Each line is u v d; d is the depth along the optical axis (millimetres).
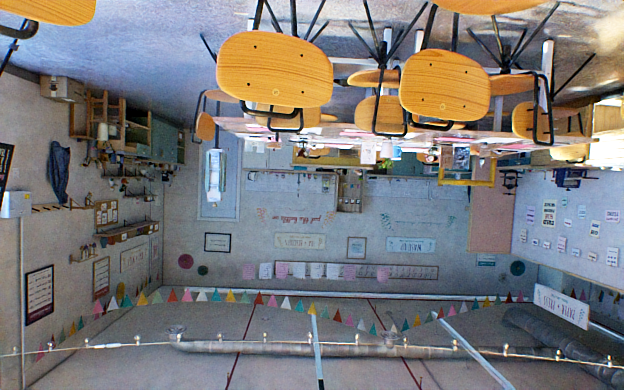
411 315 7455
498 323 7189
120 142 5462
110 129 5229
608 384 4712
